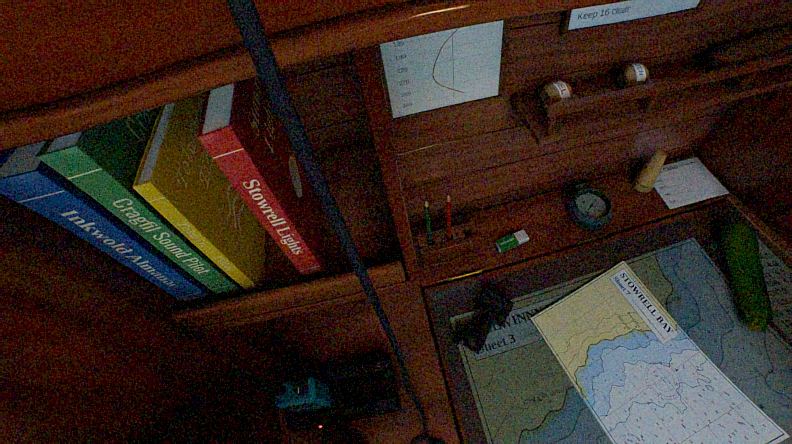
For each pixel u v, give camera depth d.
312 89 0.446
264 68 0.084
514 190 0.717
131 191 0.247
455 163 0.615
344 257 0.421
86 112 0.133
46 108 0.133
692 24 0.470
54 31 0.115
